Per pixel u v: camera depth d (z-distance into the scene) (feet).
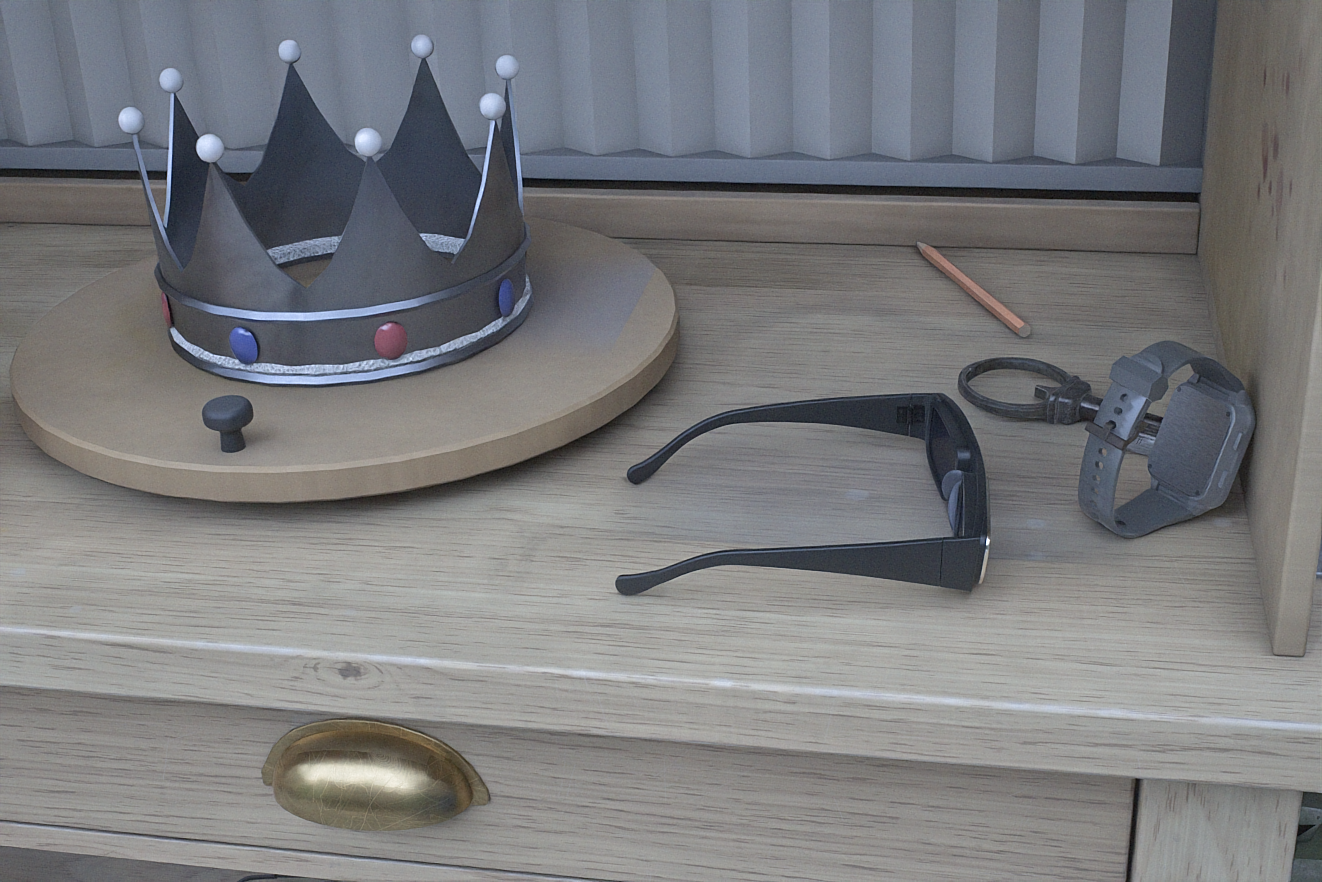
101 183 3.825
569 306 3.054
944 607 2.341
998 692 2.164
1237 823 2.291
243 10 3.686
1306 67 2.156
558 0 3.559
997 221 3.471
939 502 2.595
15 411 3.018
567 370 2.816
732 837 2.497
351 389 2.787
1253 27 2.702
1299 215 2.157
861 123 3.545
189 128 3.063
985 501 2.341
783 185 3.668
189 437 2.658
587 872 2.576
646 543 2.525
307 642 2.331
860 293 3.325
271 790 2.623
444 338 2.835
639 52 3.574
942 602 2.352
